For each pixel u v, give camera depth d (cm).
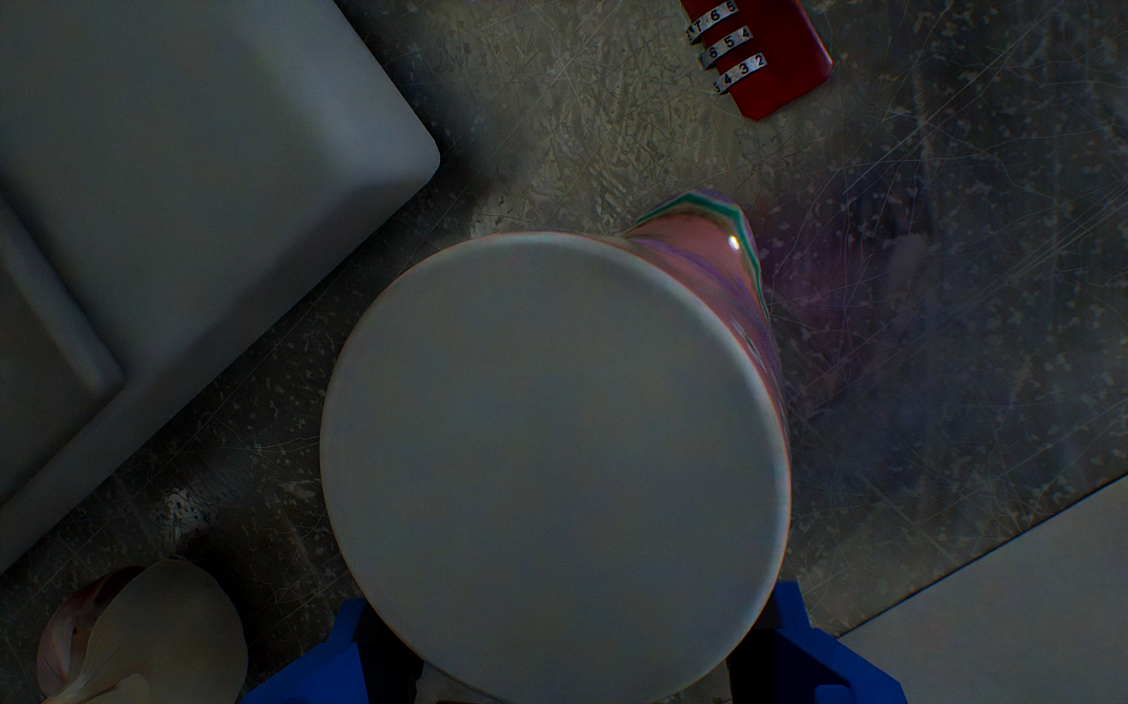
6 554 31.2
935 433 23.3
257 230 22.2
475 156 26.2
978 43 21.4
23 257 23.3
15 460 24.3
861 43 22.3
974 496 23.2
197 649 28.7
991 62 21.4
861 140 22.7
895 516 23.9
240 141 21.9
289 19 22.1
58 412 23.4
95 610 29.4
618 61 24.4
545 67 25.1
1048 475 22.5
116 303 24.0
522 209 26.0
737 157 23.7
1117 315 21.4
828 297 23.6
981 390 22.7
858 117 22.6
